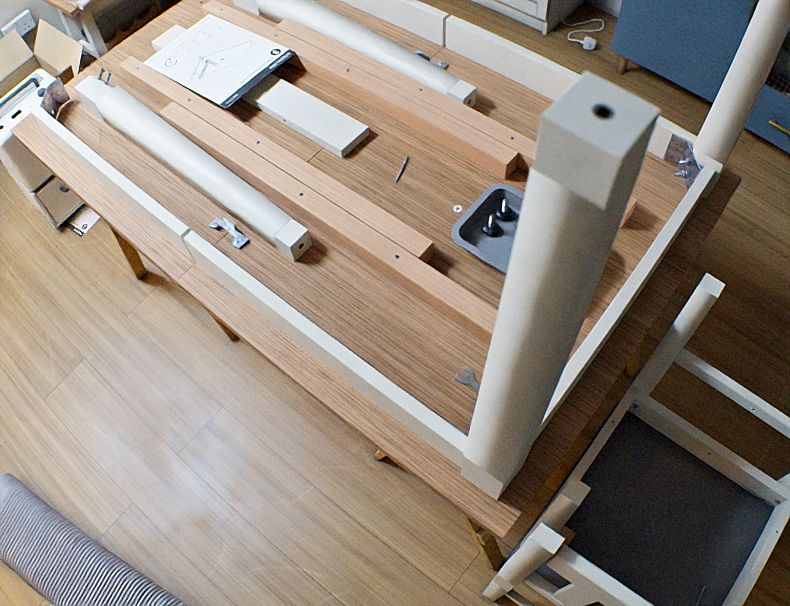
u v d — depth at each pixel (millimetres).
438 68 1307
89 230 2158
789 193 2179
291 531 1639
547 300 434
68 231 2159
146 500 1678
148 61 1364
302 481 1708
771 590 1501
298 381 1016
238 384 1855
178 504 1674
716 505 1181
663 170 1221
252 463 1734
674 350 1085
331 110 1287
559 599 1011
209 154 1254
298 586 1565
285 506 1673
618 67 2517
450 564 1590
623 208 380
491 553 1486
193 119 1258
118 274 2059
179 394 1840
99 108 1283
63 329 1957
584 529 1172
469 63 1384
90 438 1769
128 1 2706
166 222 1082
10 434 1770
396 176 1222
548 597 1042
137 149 1284
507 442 696
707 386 1815
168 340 1931
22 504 1561
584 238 360
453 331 1055
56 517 1567
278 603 1542
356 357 947
